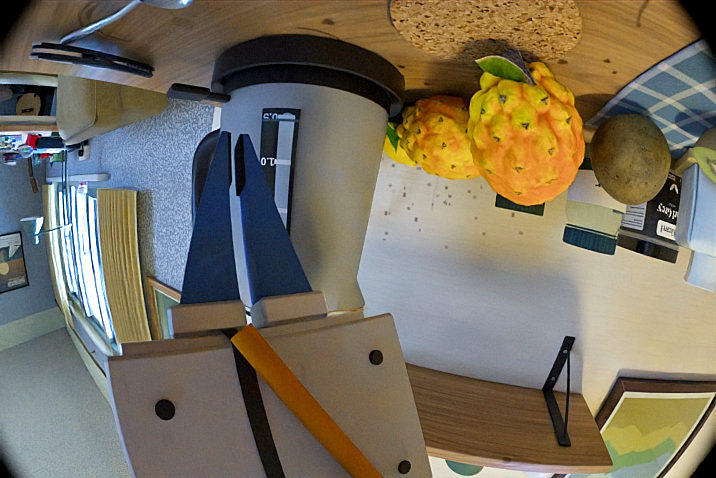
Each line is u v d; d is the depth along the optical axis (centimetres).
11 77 28.6
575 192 25.3
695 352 25.2
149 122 67.2
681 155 13.0
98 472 110.4
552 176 12.4
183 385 6.3
